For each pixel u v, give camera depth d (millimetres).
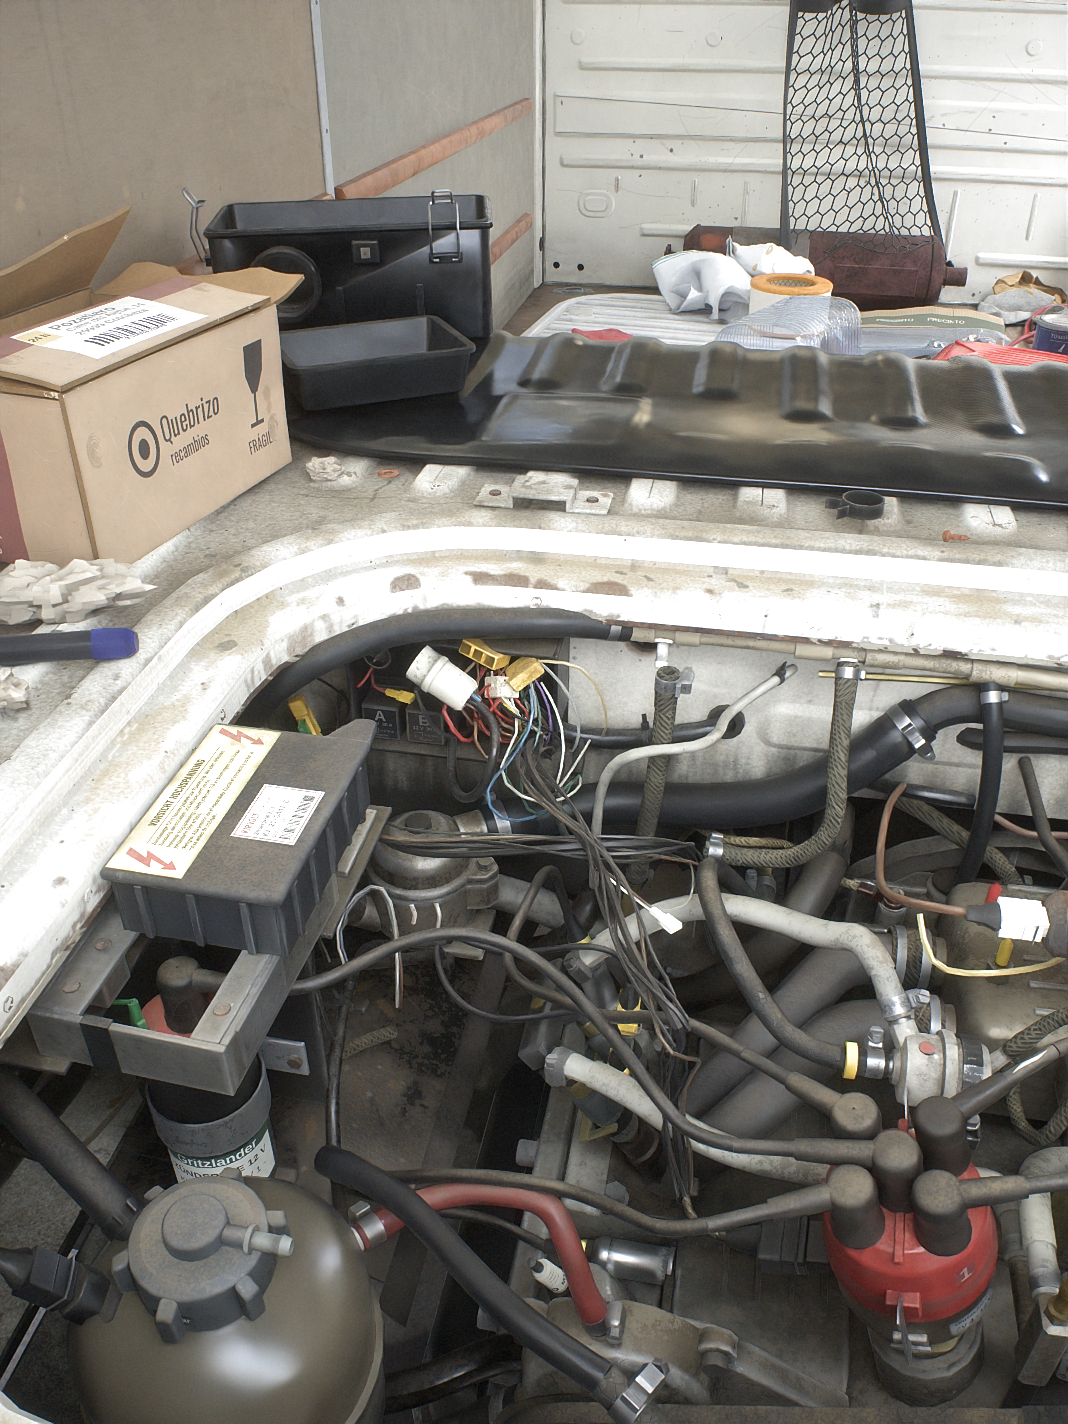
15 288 761
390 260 1008
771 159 2566
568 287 2754
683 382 975
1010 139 2440
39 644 602
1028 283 2578
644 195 2662
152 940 596
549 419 889
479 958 823
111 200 947
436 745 834
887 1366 584
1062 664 705
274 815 555
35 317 798
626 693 828
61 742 552
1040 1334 506
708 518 784
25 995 476
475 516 770
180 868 522
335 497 819
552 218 2730
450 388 934
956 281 2515
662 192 2651
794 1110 683
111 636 606
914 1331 521
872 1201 484
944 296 2652
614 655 812
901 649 722
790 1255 560
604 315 2461
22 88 813
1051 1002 667
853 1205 482
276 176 1262
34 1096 545
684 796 816
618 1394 412
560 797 773
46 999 509
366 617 746
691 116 2543
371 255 997
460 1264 455
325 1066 647
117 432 676
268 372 805
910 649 720
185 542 756
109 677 600
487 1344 660
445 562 768
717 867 689
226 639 683
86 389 645
